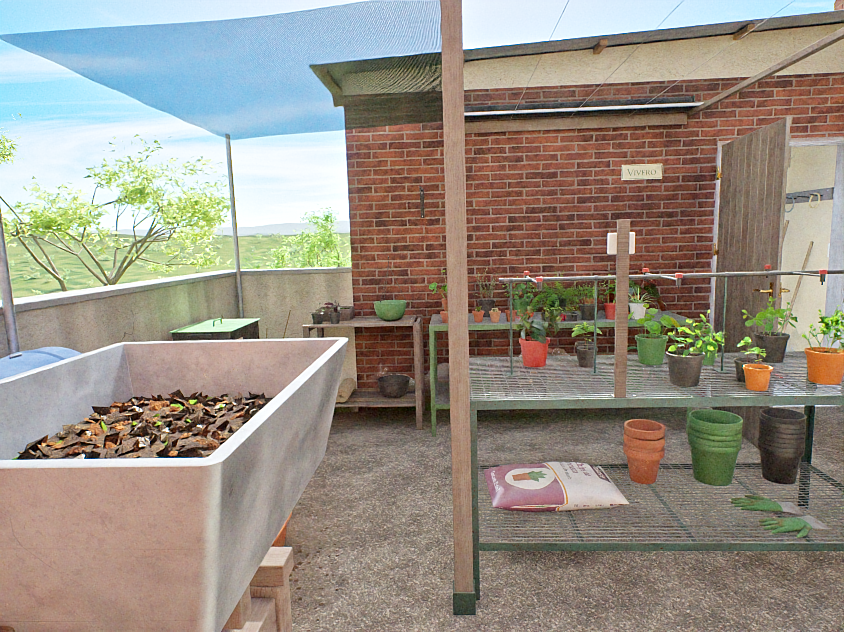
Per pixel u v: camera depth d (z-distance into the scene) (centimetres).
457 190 184.8
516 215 427.4
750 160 361.3
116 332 287.7
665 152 415.4
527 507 229.1
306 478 64.6
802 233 505.3
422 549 250.7
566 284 433.1
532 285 434.5
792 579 221.8
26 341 227.4
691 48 404.2
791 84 404.5
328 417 72.0
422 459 353.2
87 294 263.4
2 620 39.0
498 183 424.6
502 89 414.6
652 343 246.8
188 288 366.8
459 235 186.9
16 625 39.1
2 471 34.4
